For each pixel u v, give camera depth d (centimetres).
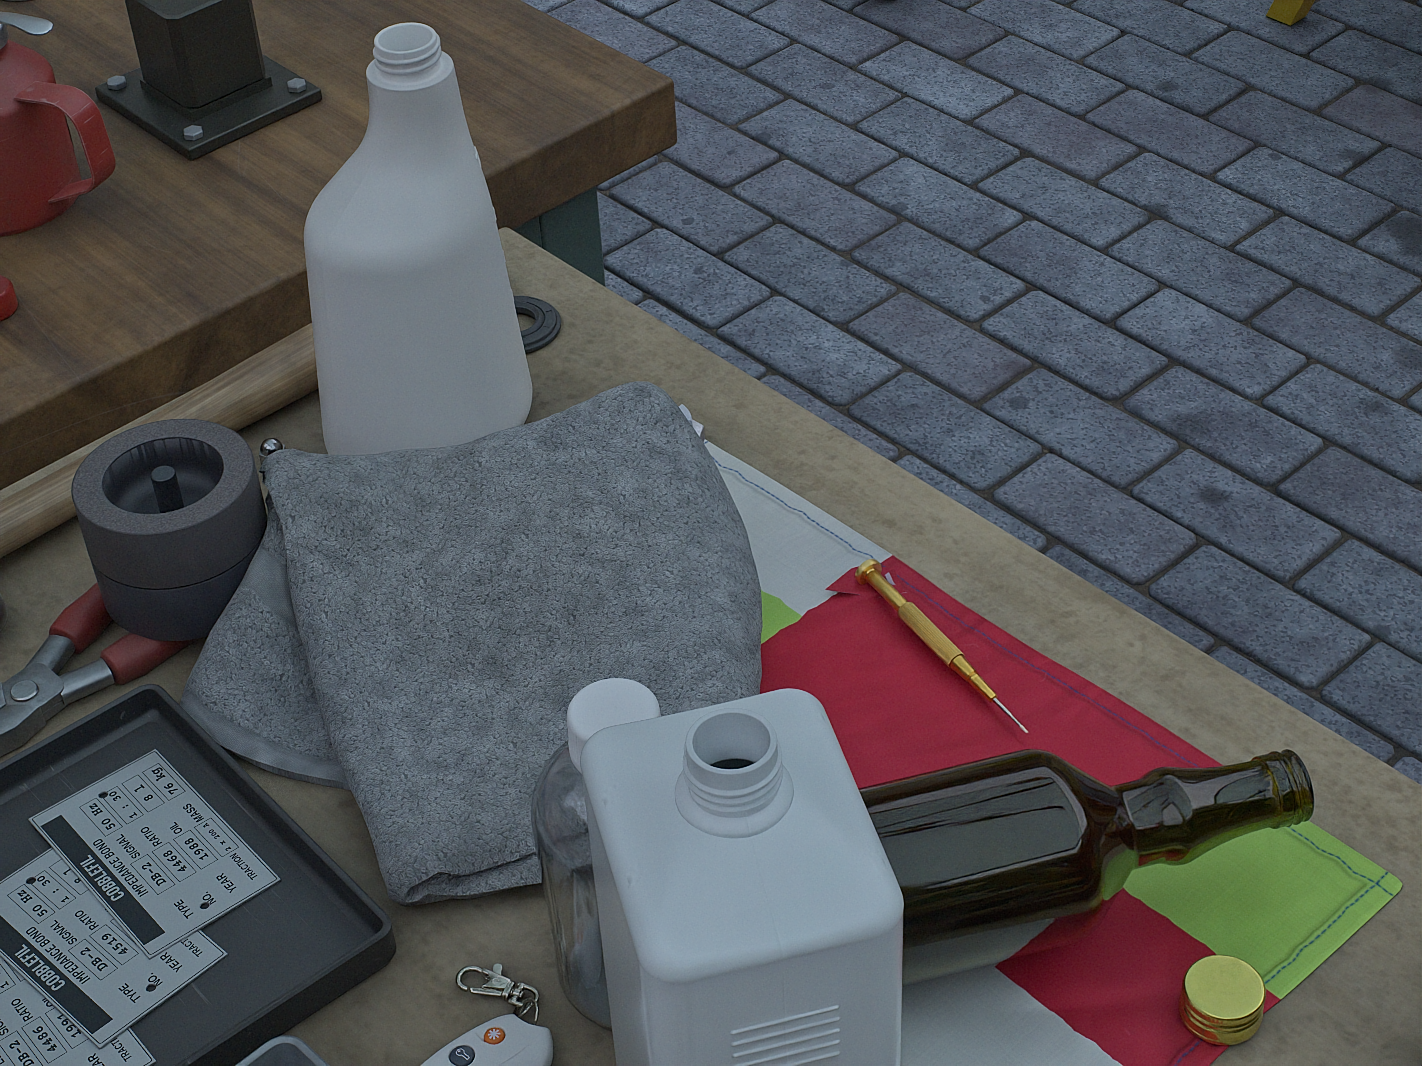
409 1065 78.1
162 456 93.9
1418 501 229.4
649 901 59.8
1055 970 79.9
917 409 244.4
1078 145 282.3
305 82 131.2
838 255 267.0
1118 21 305.2
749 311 259.1
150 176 125.8
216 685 89.9
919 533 97.6
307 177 125.0
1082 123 286.1
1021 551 96.5
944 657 90.9
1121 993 79.0
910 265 264.5
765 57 302.8
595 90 130.6
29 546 99.6
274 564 91.2
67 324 115.5
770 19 309.7
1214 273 260.7
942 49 301.4
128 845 85.5
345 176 94.4
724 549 92.5
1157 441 238.6
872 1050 62.9
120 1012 79.6
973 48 301.3
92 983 80.6
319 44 136.1
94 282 118.2
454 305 95.3
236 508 90.4
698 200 276.8
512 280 113.2
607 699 71.9
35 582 97.8
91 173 118.9
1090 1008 78.6
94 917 83.0
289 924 82.5
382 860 82.6
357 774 85.4
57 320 115.8
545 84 131.4
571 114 128.8
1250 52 297.6
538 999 79.6
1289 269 260.6
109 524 89.4
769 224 272.9
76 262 119.7
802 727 64.1
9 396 111.2
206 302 116.4
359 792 84.9
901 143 284.5
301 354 105.4
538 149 126.4
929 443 240.0
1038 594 94.4
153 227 121.9
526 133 127.4
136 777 88.2
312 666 89.3
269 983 80.5
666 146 133.5
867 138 285.9
